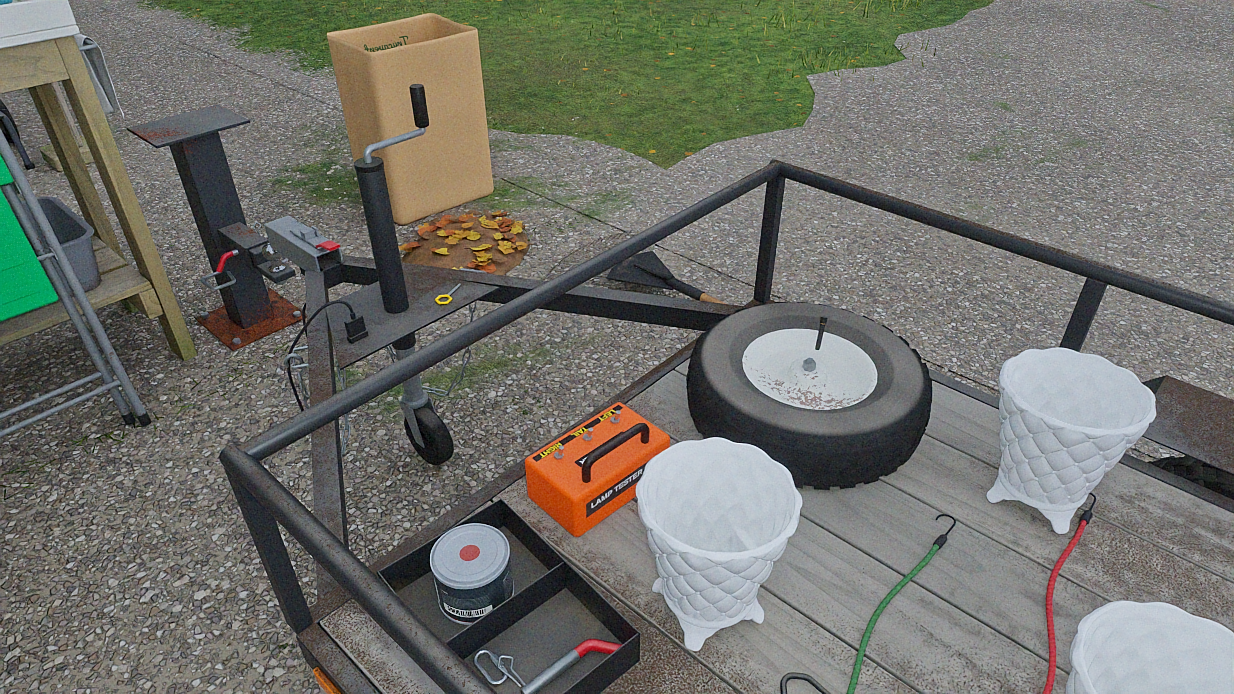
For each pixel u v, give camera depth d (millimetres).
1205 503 1232
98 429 2013
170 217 2964
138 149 3489
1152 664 853
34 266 1760
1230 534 1182
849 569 1131
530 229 2883
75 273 2008
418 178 2864
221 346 2302
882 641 1038
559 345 2304
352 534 1736
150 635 1535
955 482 1269
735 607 991
